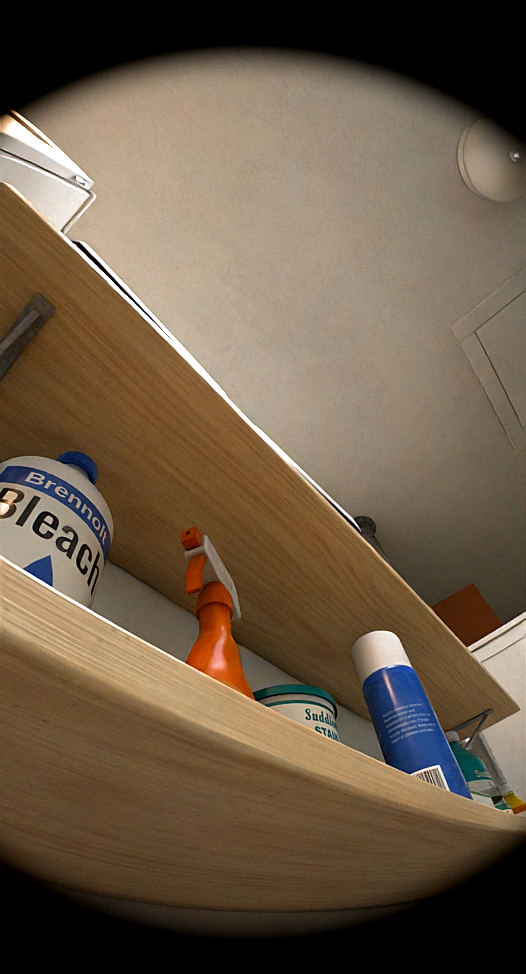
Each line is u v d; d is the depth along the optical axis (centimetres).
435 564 205.5
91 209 112.3
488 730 112.6
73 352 38.4
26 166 37.1
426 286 132.8
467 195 117.2
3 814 13.7
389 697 39.3
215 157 108.0
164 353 39.3
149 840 15.7
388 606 62.5
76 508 27.3
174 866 18.7
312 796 14.0
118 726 10.1
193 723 10.7
